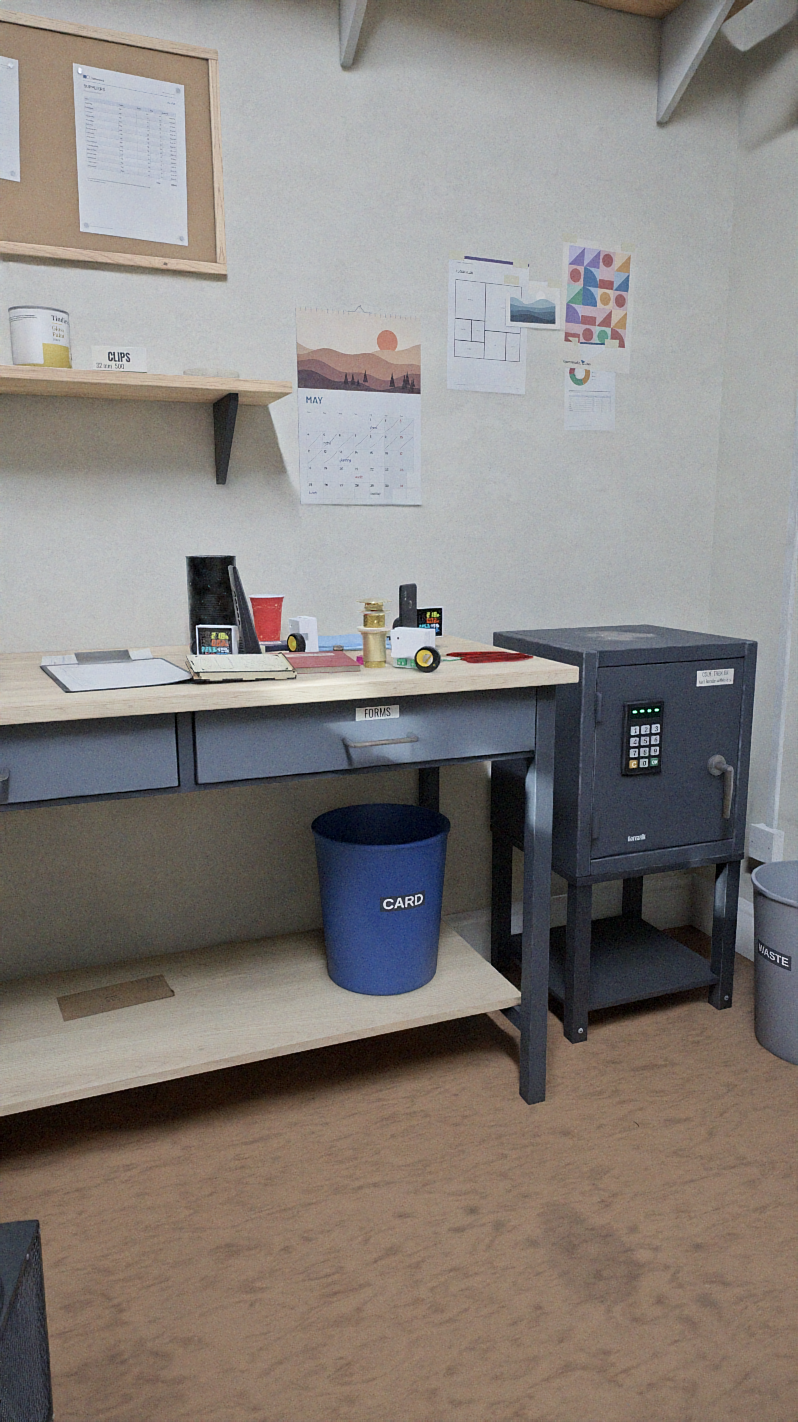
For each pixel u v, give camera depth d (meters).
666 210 2.360
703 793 2.149
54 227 1.859
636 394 2.419
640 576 2.519
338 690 1.574
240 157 1.975
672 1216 1.607
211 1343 1.363
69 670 1.693
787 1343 1.362
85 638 2.024
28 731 1.431
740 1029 2.199
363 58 2.032
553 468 2.368
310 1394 1.283
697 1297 1.441
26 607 1.971
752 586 2.456
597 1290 1.453
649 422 2.447
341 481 2.169
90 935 2.139
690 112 2.338
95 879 2.122
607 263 2.324
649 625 2.472
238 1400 1.275
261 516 2.118
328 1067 2.049
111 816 2.110
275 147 1.997
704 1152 1.770
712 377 2.494
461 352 2.223
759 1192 1.665
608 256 2.322
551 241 2.262
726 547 2.536
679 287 2.411
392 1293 1.448
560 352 2.317
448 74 2.104
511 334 2.262
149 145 1.895
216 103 1.923
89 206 1.873
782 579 2.357
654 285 2.384
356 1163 1.741
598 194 2.285
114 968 2.100
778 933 2.022
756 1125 1.849
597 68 2.230
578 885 2.060
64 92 1.827
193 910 2.219
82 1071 1.704
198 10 1.900
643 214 2.339
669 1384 1.297
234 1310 1.419
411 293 2.158
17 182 1.823
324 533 2.179
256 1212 1.619
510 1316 1.406
